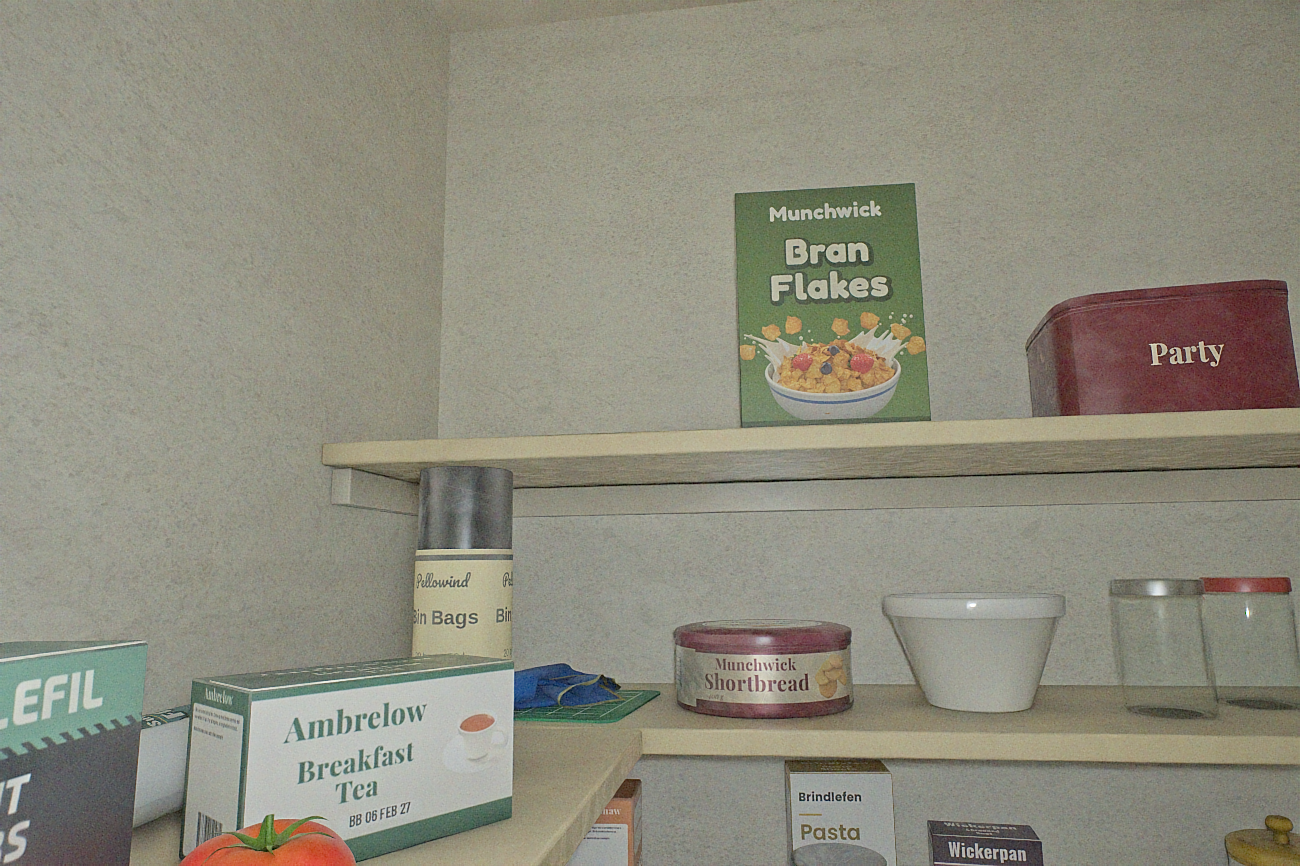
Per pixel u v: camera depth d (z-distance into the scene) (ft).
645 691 2.813
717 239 3.328
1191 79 3.167
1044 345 2.594
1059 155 3.191
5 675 0.693
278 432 2.265
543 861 1.241
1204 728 2.101
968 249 3.181
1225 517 2.905
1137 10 3.240
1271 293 2.257
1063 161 3.185
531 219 3.456
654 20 3.524
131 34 1.781
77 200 1.624
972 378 3.102
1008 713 2.348
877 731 2.129
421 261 3.257
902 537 3.045
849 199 2.823
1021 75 3.263
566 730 2.189
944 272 3.180
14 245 1.484
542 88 3.547
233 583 2.053
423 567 1.756
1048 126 3.215
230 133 2.104
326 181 2.563
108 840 0.808
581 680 2.590
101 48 1.698
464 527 1.749
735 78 3.430
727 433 2.301
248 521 2.121
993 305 3.134
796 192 2.846
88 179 1.653
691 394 3.241
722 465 2.600
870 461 2.550
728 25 3.473
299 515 2.352
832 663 2.397
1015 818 2.844
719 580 3.112
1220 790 2.772
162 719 1.652
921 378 2.700
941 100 3.292
